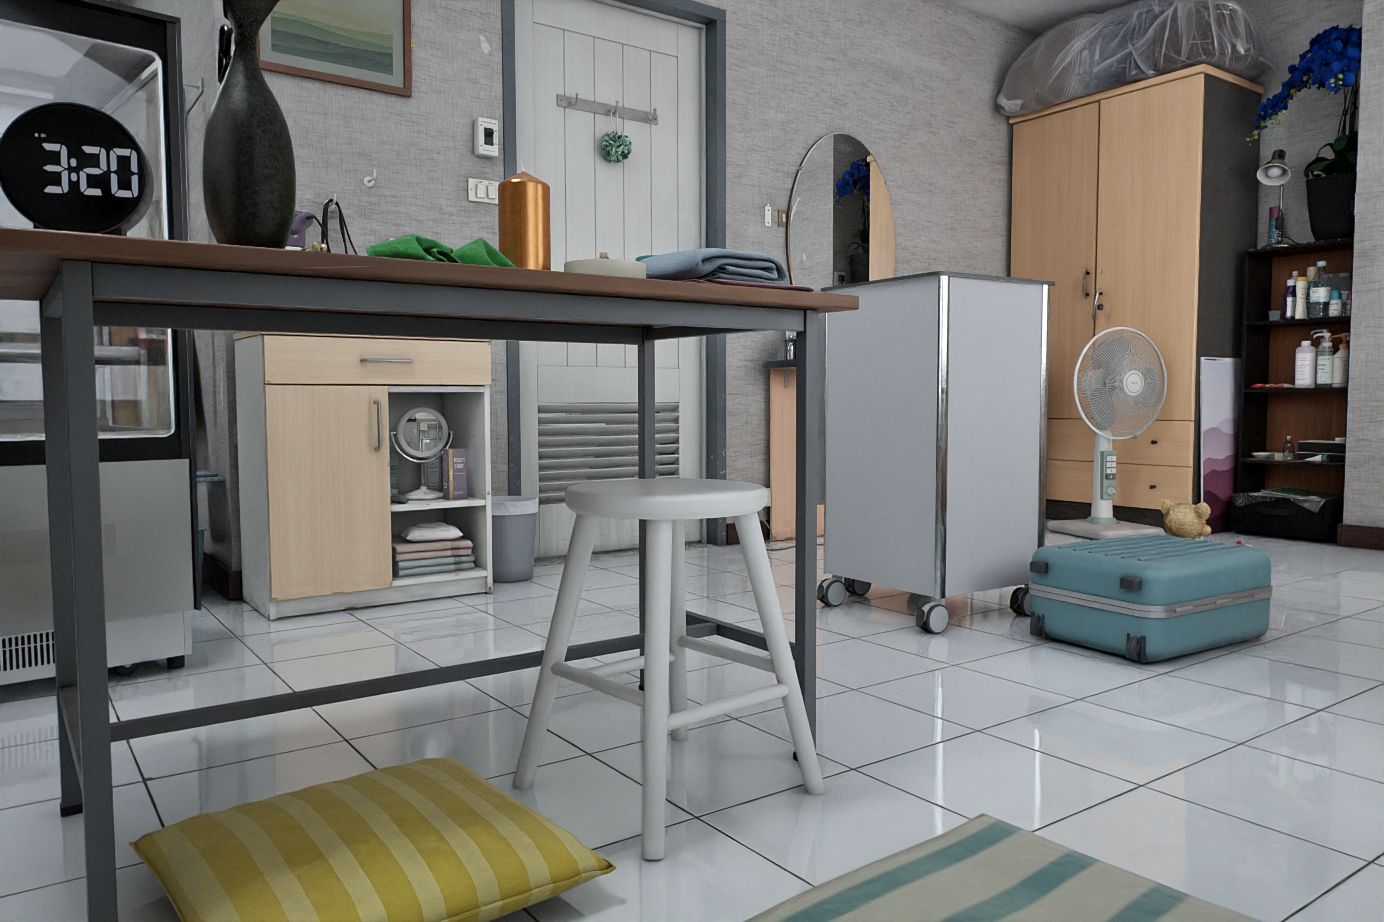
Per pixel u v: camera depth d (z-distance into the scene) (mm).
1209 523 4130
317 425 2588
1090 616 2213
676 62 3741
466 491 2912
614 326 1848
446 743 1654
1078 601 2233
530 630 2457
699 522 3907
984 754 1597
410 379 2727
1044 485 2584
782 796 1431
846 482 2660
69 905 1128
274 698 1308
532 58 3391
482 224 3221
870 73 4207
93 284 969
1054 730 1711
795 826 1331
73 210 973
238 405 2775
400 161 3054
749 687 1969
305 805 1164
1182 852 1252
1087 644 2232
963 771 1524
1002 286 2466
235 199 1037
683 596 1586
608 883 1176
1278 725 1734
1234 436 4242
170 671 2095
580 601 2805
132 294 989
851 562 2655
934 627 2396
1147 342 4079
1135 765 1547
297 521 2571
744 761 1569
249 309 1478
